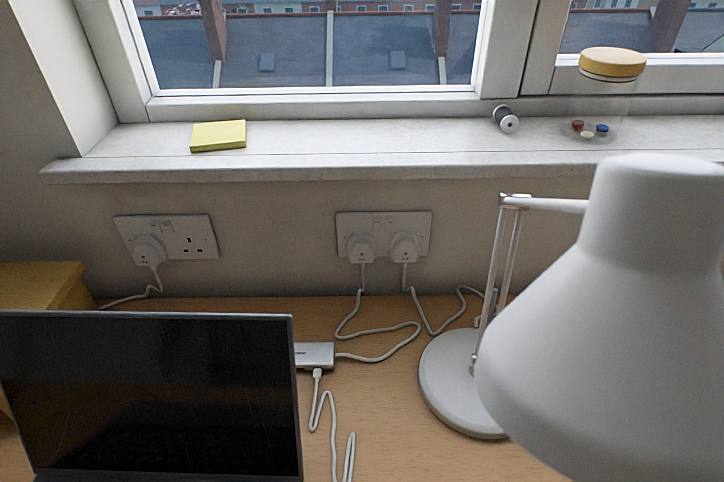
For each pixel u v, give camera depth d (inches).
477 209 25.43
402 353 25.21
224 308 28.18
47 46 20.65
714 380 6.36
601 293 7.10
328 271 28.57
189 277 28.88
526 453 20.57
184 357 16.76
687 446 6.14
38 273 24.82
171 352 16.69
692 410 6.25
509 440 21.08
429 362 23.84
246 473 18.90
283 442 18.17
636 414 6.38
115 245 27.08
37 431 18.45
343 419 22.06
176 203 25.08
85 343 16.68
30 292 23.61
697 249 6.57
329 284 29.34
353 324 26.97
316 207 25.30
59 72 21.46
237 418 17.78
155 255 26.01
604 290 7.09
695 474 6.09
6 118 21.73
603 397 6.61
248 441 18.22
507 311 9.05
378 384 23.62
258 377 16.98
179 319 16.13
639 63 20.68
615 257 7.10
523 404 7.33
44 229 26.25
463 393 22.25
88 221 25.88
